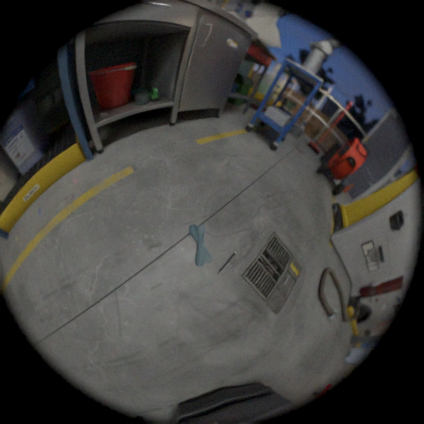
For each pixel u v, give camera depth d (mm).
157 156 604
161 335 288
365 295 394
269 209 635
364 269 451
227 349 300
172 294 368
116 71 275
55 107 273
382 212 258
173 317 331
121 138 611
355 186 1192
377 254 326
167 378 187
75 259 307
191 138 736
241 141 874
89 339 181
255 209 608
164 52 358
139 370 180
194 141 728
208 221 518
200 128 821
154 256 410
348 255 581
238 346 311
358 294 483
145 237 429
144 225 446
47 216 309
